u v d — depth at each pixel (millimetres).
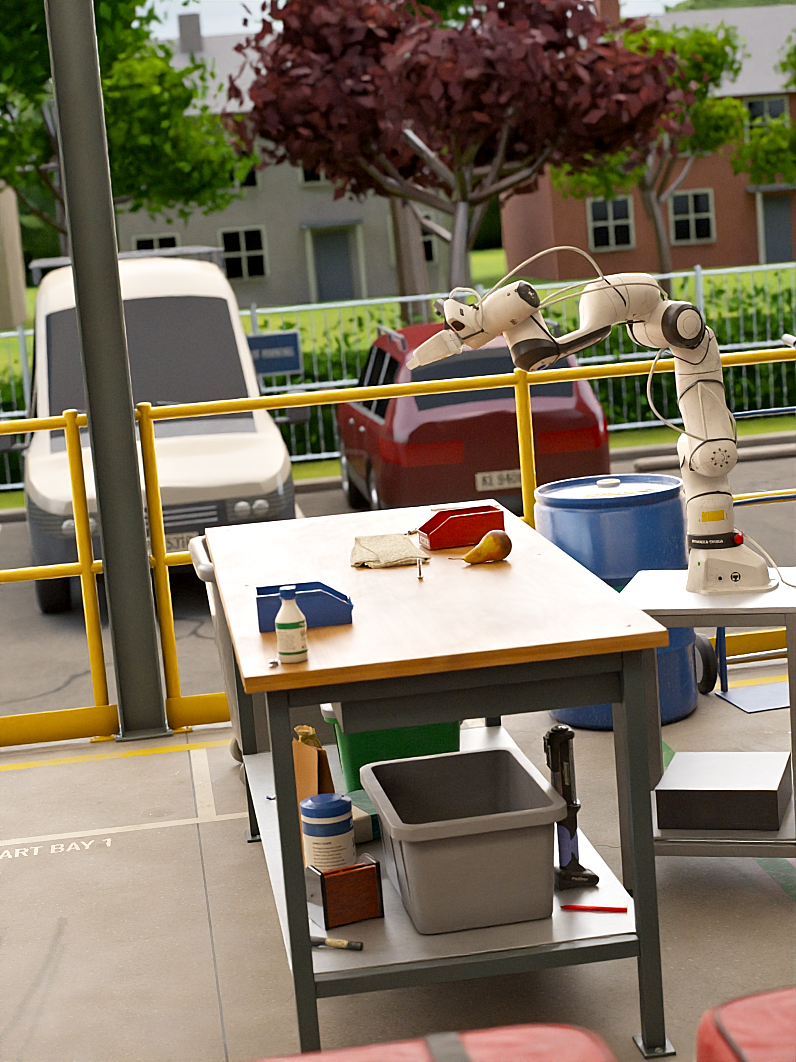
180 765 6218
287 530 5221
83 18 6273
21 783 6158
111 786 6046
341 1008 4226
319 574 4557
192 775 6109
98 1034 4189
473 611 4014
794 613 4501
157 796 5902
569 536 6137
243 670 3661
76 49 6284
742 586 4697
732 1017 2197
